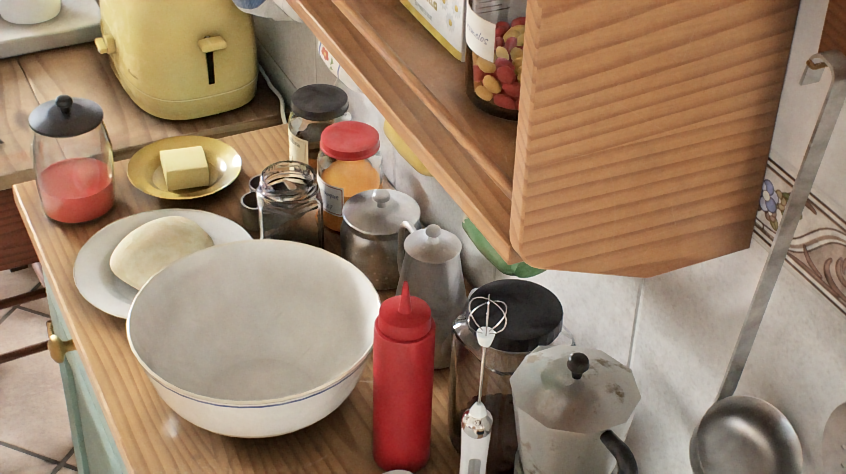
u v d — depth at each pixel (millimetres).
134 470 1305
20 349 2541
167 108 1919
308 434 1348
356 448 1335
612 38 861
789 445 1036
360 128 1576
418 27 1195
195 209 1639
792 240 990
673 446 1219
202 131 1925
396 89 1112
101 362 1423
